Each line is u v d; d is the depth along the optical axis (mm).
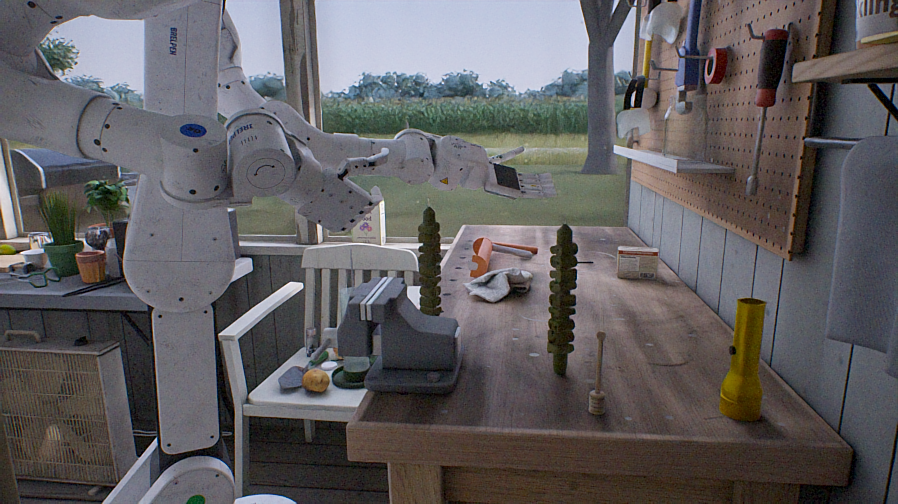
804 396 800
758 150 844
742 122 979
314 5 2138
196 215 900
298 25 2104
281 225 2347
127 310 1846
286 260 2293
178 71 896
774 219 849
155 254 884
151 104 888
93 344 1981
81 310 1862
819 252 767
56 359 2015
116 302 1779
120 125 692
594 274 1449
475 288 1291
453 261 1588
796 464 682
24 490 2049
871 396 649
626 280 1392
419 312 905
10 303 1815
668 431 712
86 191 2106
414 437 722
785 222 812
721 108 1083
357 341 855
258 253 2280
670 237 1527
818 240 770
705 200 1167
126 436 2063
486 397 802
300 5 2087
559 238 825
